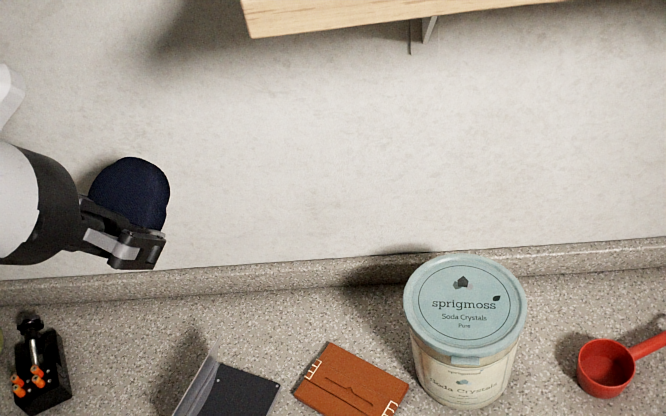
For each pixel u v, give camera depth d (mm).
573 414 569
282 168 605
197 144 586
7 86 332
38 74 533
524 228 655
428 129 559
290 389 638
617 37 480
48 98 553
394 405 595
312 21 245
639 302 642
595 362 599
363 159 591
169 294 750
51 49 513
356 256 706
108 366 697
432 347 512
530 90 523
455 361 500
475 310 527
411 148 578
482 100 533
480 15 473
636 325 623
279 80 526
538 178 600
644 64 497
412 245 686
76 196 376
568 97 526
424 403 603
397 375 629
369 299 703
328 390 618
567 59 498
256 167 606
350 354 646
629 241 653
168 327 723
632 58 493
